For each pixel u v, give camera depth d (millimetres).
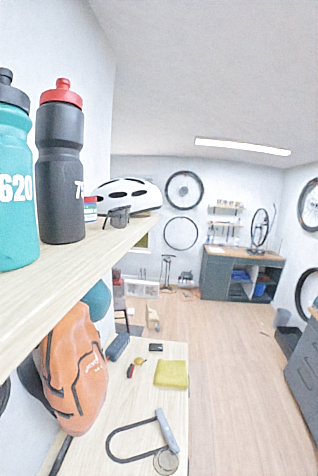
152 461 421
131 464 406
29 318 97
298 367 1319
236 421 1179
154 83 922
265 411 1231
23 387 357
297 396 1212
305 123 1096
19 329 88
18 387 341
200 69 754
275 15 331
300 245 2316
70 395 350
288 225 2659
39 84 317
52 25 268
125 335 927
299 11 277
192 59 681
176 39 552
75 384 360
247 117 1245
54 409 340
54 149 207
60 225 235
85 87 504
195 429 1139
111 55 612
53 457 381
